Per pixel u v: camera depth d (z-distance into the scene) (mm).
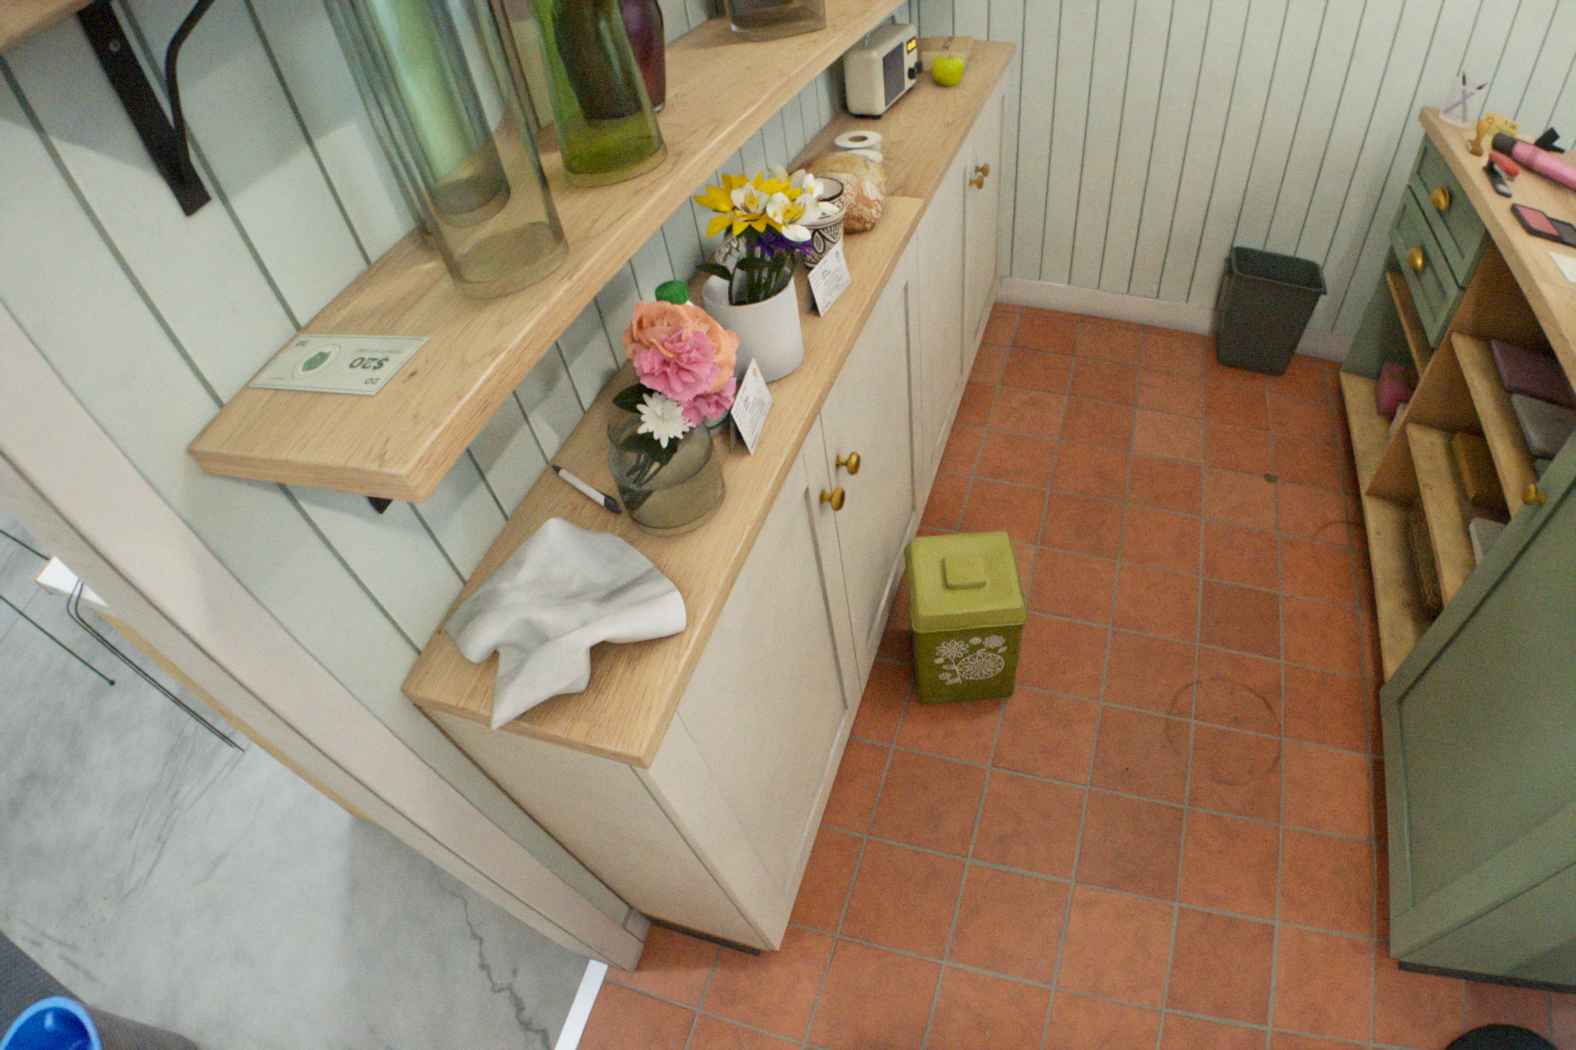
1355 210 1954
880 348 1257
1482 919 1040
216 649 516
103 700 1814
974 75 1677
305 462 440
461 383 468
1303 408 2230
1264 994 1334
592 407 983
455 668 759
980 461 2126
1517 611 1081
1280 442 2143
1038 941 1420
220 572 509
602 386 1007
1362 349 2080
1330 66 1660
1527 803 968
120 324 393
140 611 486
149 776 1667
